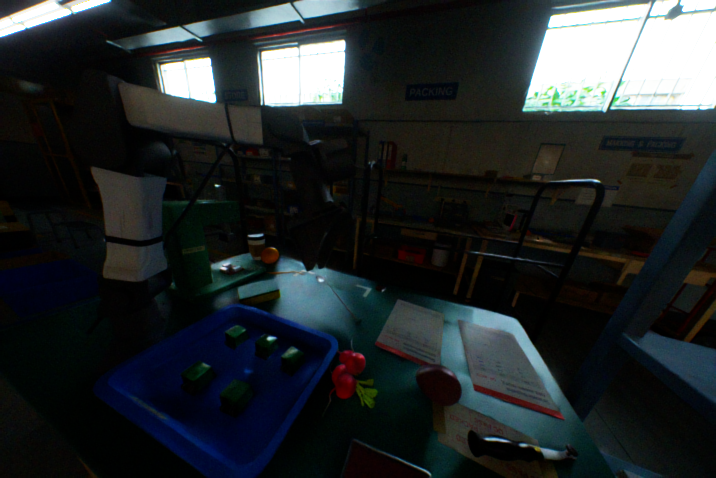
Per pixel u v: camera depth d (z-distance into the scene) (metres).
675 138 1.729
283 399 0.306
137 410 0.252
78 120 0.248
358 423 0.288
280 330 0.428
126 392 0.284
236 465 0.226
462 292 2.201
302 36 2.560
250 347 0.390
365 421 0.291
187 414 0.275
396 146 2.476
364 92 2.487
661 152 1.786
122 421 0.262
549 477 0.253
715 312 1.955
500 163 2.213
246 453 0.243
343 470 0.230
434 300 0.636
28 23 2.320
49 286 1.317
